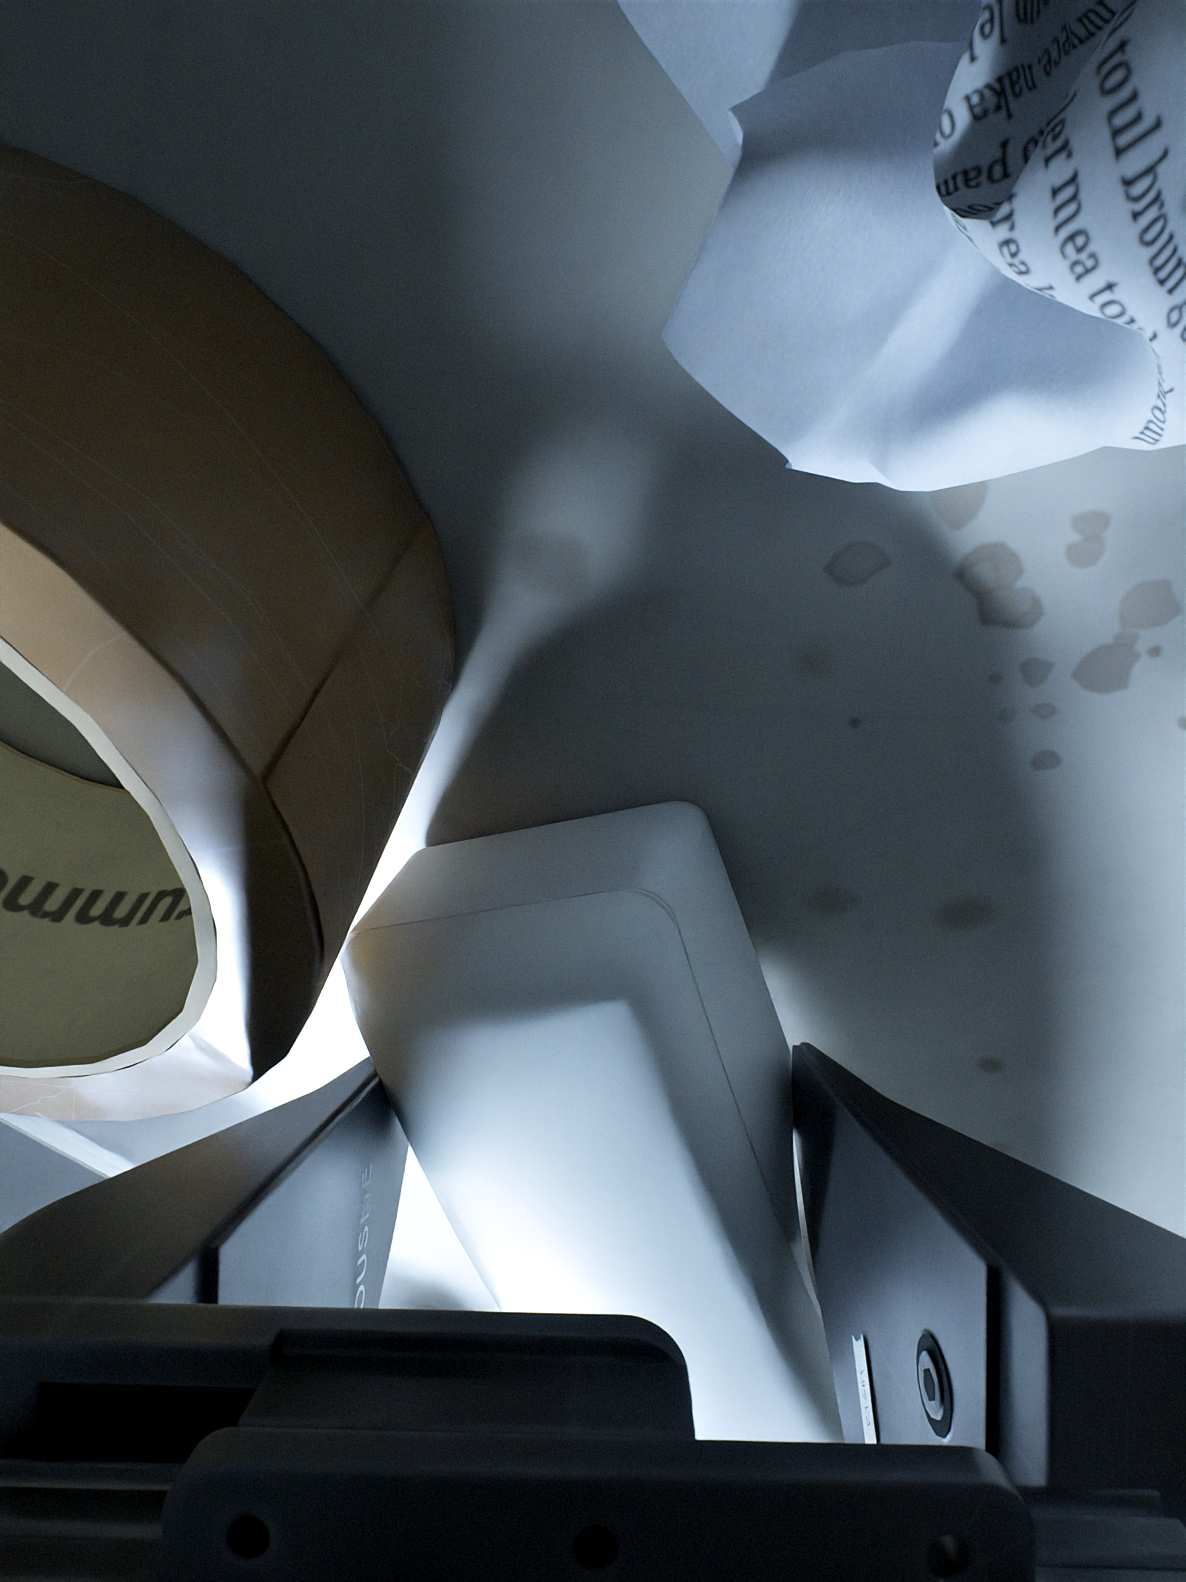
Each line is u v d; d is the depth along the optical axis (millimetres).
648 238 95
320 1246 109
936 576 112
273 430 94
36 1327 71
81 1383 71
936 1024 163
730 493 110
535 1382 67
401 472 113
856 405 95
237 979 99
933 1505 56
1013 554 109
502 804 147
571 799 144
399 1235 252
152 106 95
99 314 85
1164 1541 61
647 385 104
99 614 72
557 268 98
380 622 102
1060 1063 165
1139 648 114
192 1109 119
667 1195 123
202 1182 96
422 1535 57
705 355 72
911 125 71
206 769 80
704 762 135
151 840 148
